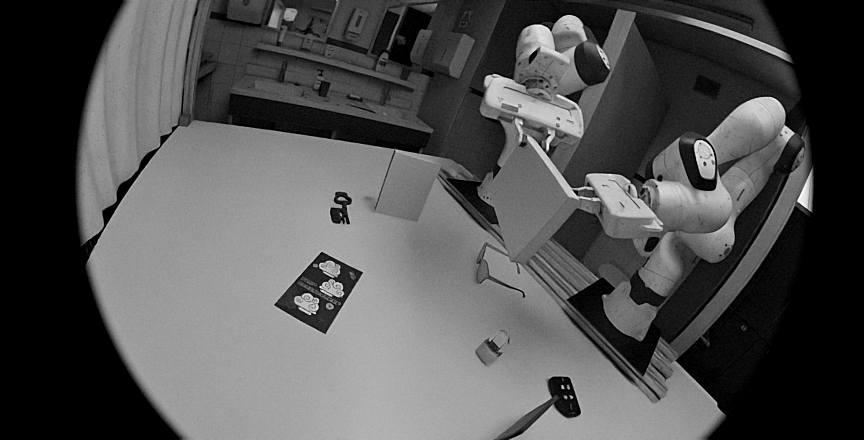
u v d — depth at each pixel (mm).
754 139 299
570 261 844
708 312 612
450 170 1308
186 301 266
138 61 309
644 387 411
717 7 885
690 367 1092
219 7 1148
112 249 226
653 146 1947
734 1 726
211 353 230
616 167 1729
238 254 401
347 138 2190
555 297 665
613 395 395
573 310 622
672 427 305
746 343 817
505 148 952
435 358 396
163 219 350
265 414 204
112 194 279
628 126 1514
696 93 1598
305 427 215
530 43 488
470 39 1823
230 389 206
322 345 337
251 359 259
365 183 857
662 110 1777
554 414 339
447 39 1924
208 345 237
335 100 1685
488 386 372
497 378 392
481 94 2636
